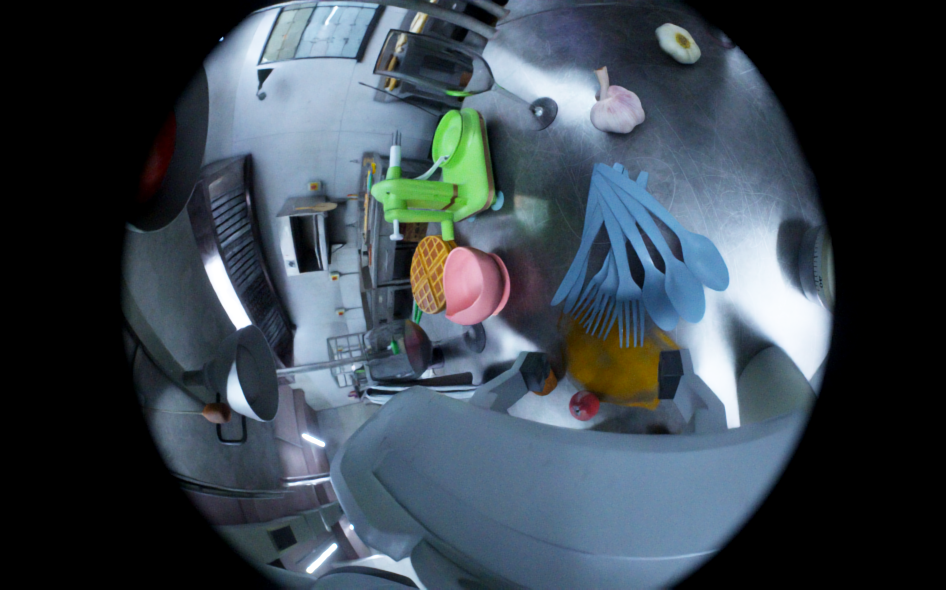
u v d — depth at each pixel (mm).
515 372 103
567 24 112
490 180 277
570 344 236
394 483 56
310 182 1343
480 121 267
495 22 678
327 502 1755
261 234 1339
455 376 365
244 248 1136
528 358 109
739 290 78
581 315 220
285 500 927
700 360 110
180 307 121
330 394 3907
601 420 199
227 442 97
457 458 60
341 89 949
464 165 297
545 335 269
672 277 129
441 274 408
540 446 53
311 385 3318
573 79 156
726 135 52
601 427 198
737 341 78
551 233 243
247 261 1217
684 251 112
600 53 110
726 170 67
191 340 145
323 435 3732
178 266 115
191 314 158
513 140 262
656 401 143
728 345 86
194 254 172
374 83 1055
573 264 212
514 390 103
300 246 1575
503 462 53
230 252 957
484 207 294
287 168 1152
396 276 2745
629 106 102
